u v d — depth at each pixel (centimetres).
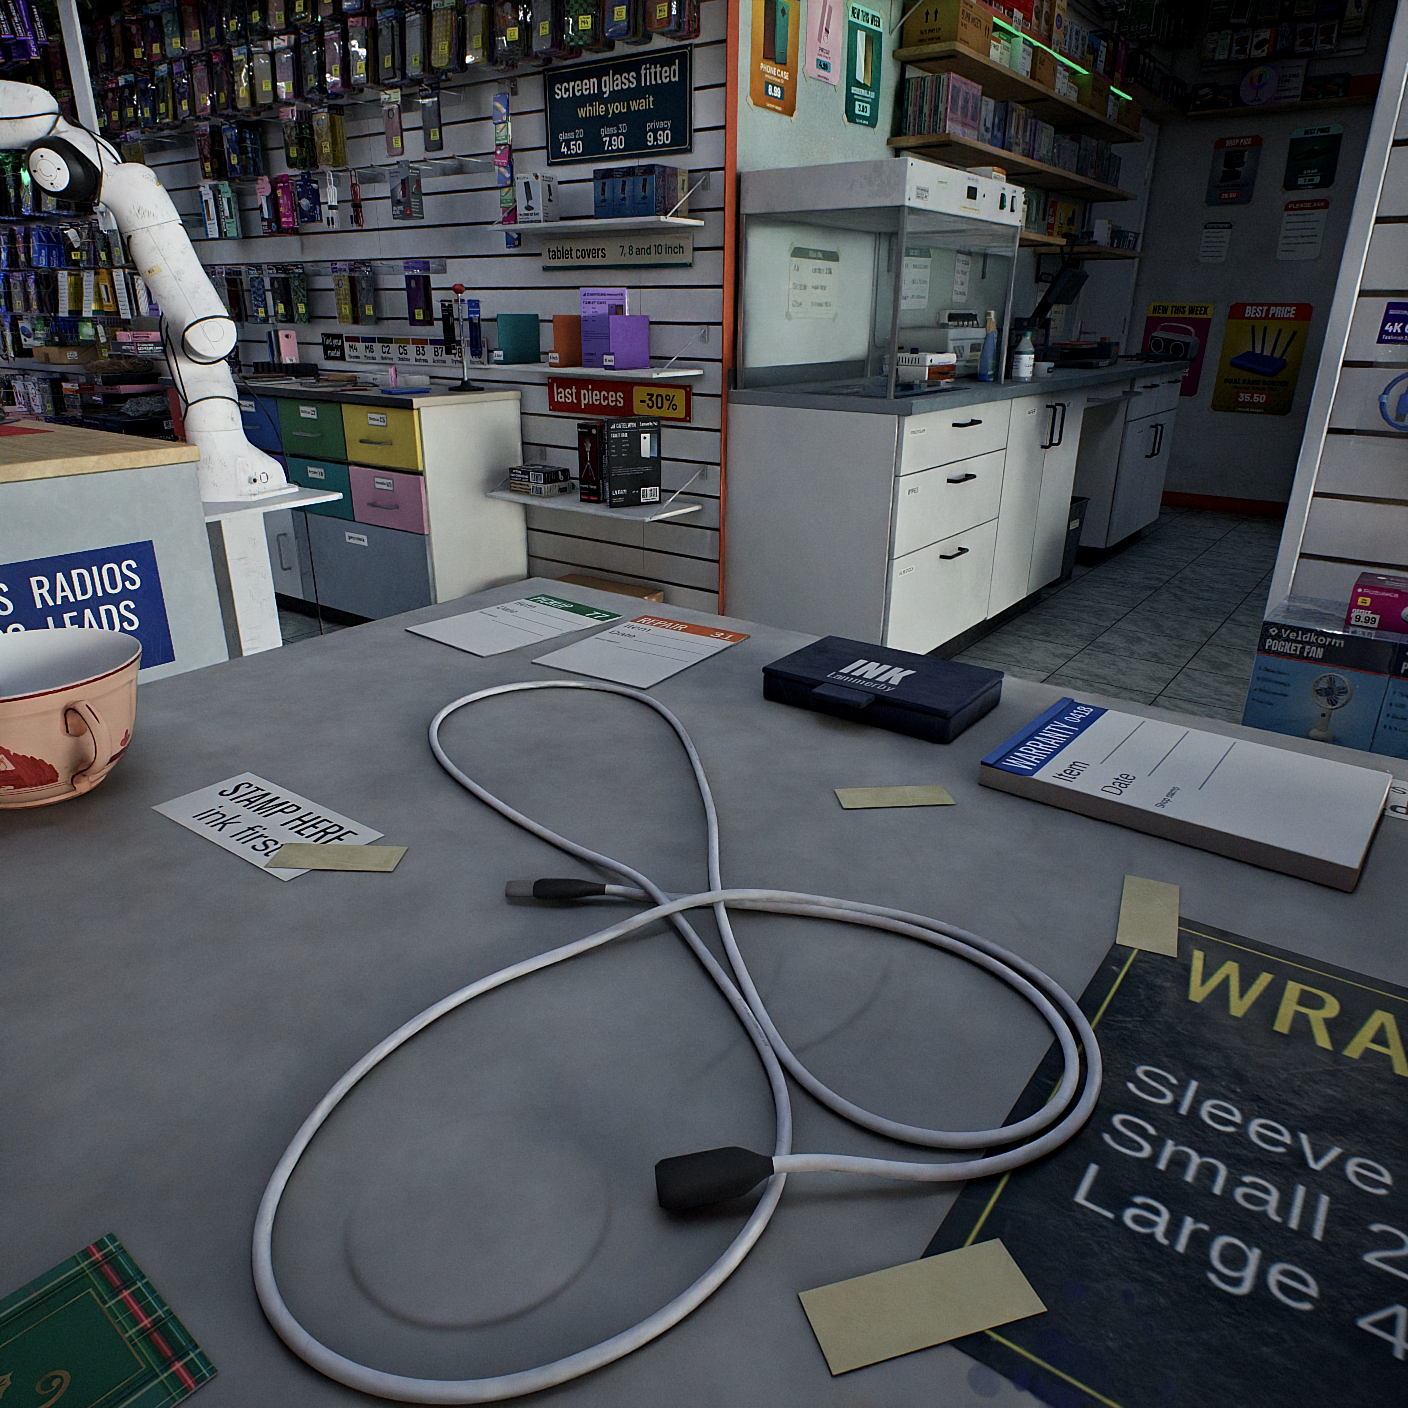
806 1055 29.2
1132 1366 20.6
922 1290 22.2
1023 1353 20.9
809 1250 23.2
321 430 346.4
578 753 49.0
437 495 328.9
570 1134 26.4
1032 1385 20.3
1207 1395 20.1
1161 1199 24.5
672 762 48.1
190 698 55.5
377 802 44.0
